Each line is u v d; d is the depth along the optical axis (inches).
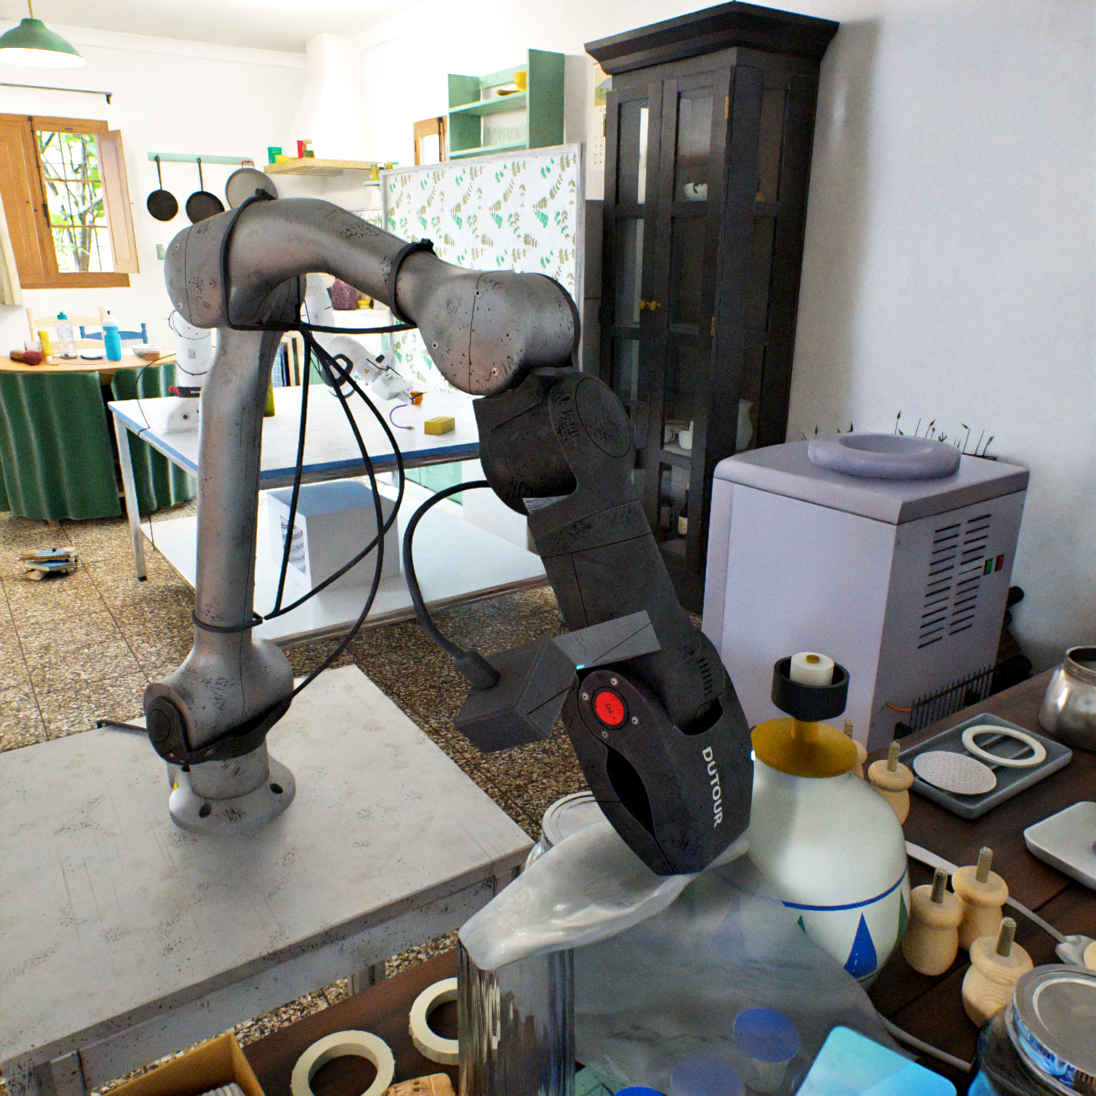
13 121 214.95
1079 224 95.28
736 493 56.92
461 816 30.56
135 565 151.45
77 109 221.44
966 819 30.86
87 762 33.59
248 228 22.10
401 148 216.50
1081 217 95.00
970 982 22.42
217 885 27.21
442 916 27.97
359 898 26.71
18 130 215.46
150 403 135.35
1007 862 28.72
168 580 144.84
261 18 205.71
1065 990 18.05
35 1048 21.76
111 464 169.48
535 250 120.02
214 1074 20.66
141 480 173.32
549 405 19.09
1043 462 102.79
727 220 115.33
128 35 221.52
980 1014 22.18
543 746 97.61
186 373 114.38
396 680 112.14
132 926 25.56
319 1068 21.40
